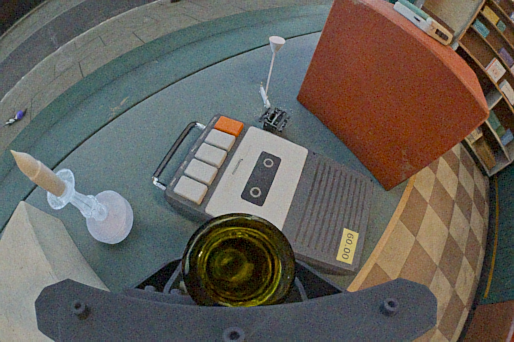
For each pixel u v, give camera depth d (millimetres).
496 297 484
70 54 1212
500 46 639
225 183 230
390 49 193
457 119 165
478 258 877
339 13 213
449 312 679
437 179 1126
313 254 210
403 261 823
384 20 173
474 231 985
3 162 209
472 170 1314
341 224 231
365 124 298
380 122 273
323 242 218
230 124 263
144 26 1471
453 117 169
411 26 180
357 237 225
